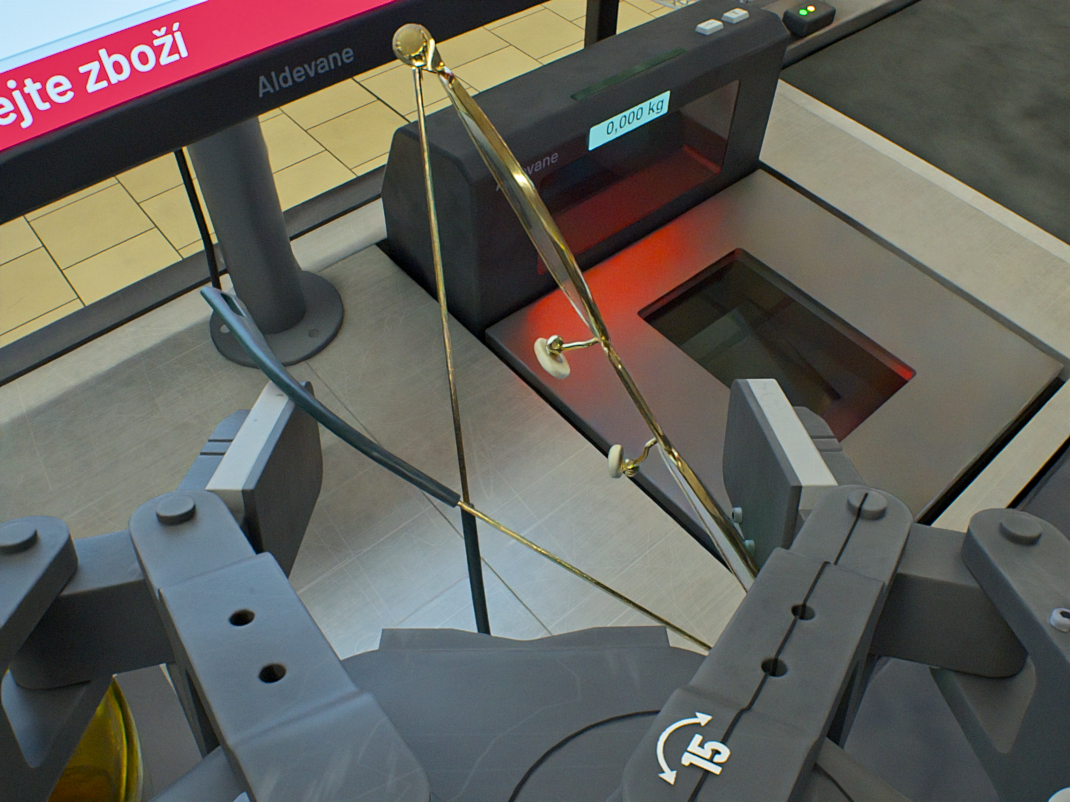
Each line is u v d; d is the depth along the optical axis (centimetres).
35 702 10.4
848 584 8.9
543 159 51.3
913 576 10.7
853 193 68.4
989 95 79.3
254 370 55.0
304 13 32.6
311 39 33.0
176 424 52.1
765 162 70.6
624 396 54.5
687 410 53.9
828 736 9.6
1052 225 67.3
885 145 73.2
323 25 33.4
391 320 58.1
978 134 75.0
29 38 26.8
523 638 44.2
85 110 29.1
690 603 45.7
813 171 70.1
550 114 51.8
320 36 33.2
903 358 57.2
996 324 59.6
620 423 53.1
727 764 6.6
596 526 48.5
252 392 53.8
